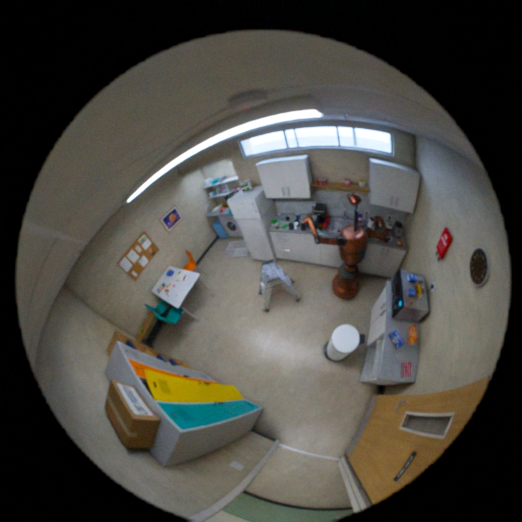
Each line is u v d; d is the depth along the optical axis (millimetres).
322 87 162
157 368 1235
